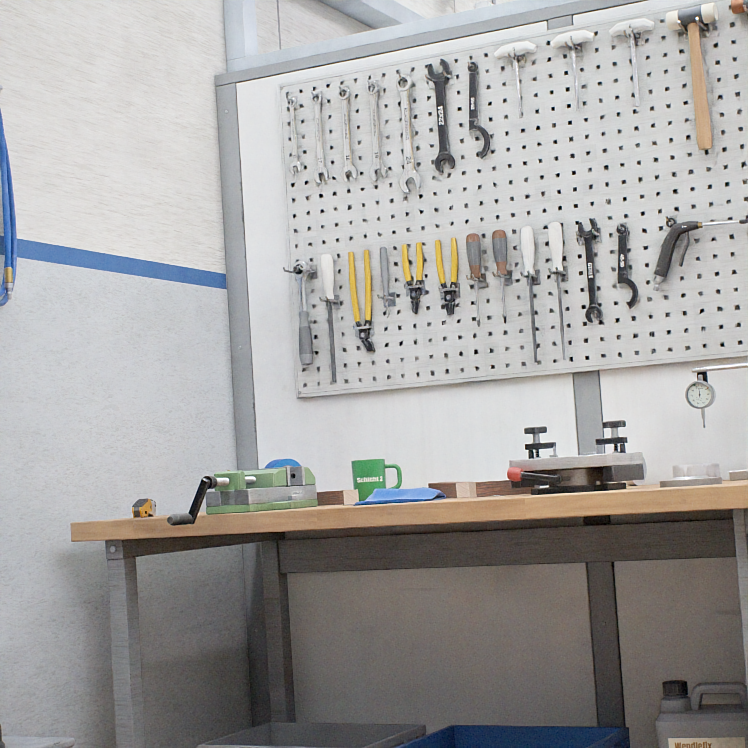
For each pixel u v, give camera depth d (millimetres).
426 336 3668
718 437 3364
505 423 3588
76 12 3482
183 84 3848
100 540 3169
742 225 3340
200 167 3884
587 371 3503
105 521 3164
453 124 3656
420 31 3789
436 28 3770
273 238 3886
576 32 3500
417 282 3671
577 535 3418
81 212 3433
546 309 3535
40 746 2617
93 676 3325
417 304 3669
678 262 3401
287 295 3862
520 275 3566
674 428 3409
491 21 3639
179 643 3619
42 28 3368
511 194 3584
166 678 3561
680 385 3406
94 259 3459
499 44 3610
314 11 4505
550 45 3553
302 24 4432
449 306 3631
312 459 3813
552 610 3521
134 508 3186
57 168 3371
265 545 3765
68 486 3307
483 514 2791
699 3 3400
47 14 3388
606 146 3485
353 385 3751
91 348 3421
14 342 3192
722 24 3376
